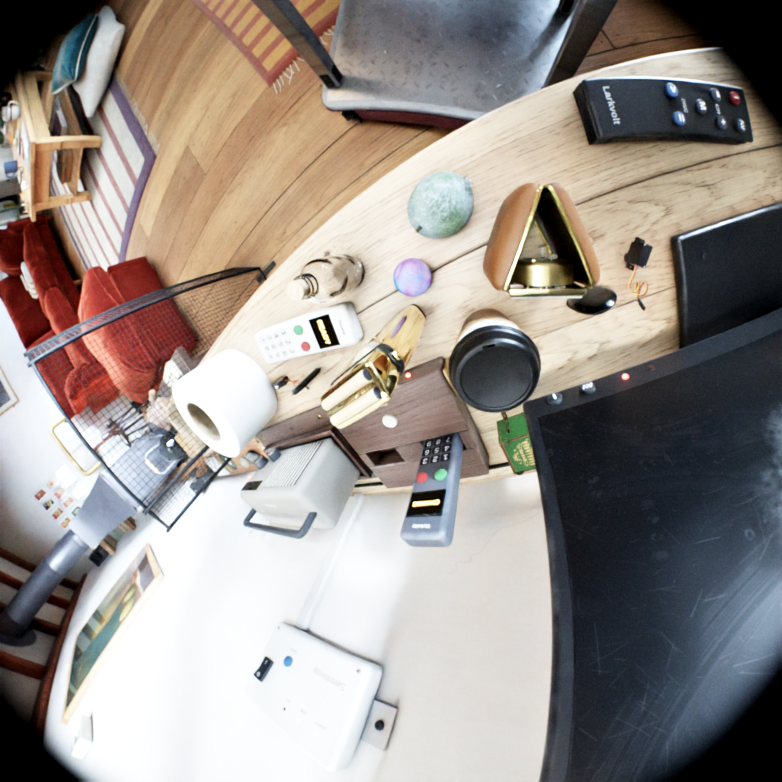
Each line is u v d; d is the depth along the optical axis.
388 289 0.242
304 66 0.367
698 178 0.072
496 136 0.131
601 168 0.113
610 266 0.155
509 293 0.152
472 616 0.209
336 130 0.488
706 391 0.086
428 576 0.282
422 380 0.251
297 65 0.366
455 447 0.264
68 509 1.449
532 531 0.254
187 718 0.158
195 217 0.757
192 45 0.284
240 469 1.053
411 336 0.183
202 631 0.337
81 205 0.845
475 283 0.212
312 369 0.338
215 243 0.809
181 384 0.293
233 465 1.055
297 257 0.249
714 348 0.096
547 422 0.167
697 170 0.069
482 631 0.189
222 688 0.212
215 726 0.150
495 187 0.157
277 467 0.384
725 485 0.052
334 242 0.228
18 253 0.808
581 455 0.128
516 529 0.269
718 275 0.097
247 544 0.553
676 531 0.060
